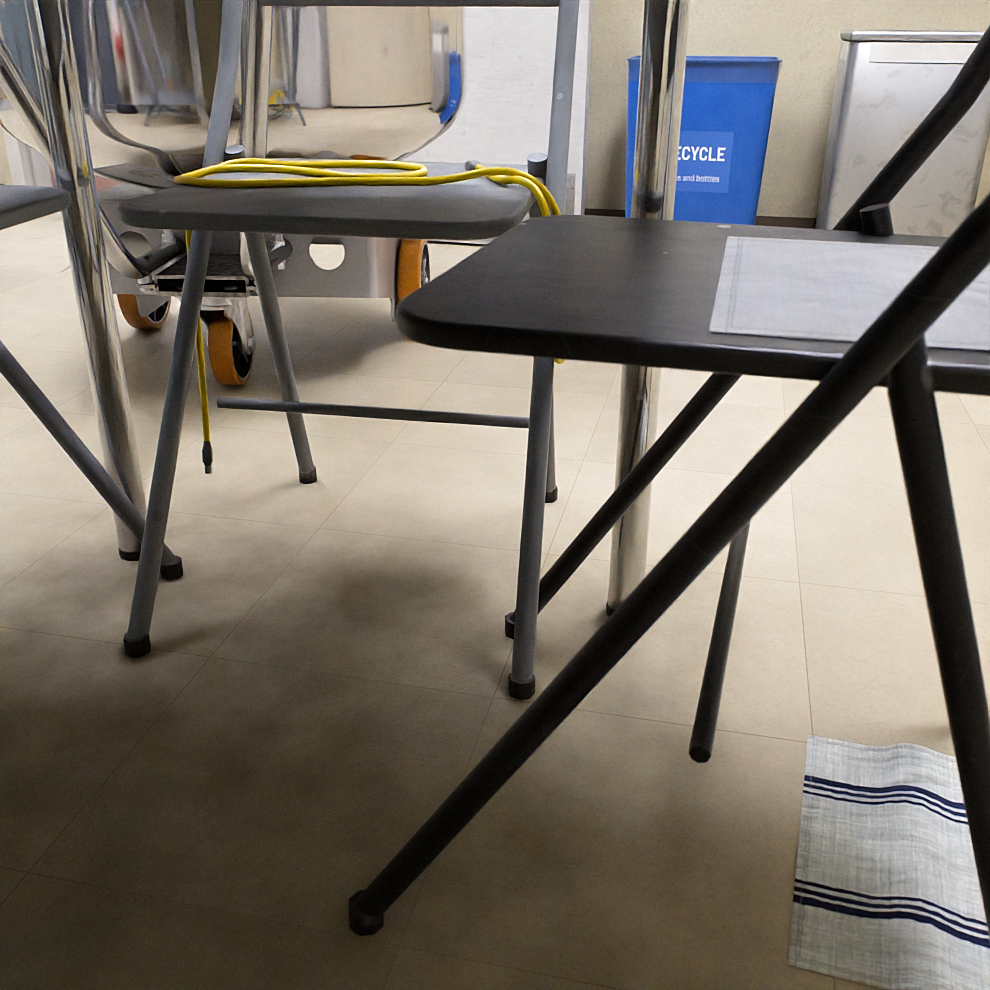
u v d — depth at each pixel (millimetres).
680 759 921
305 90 1477
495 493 1434
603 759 920
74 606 1155
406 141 1661
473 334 561
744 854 816
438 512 1378
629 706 991
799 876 794
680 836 834
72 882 787
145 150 1501
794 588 1198
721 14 2692
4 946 733
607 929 749
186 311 1101
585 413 1725
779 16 2664
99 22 1407
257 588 1193
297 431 1399
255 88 1350
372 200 940
